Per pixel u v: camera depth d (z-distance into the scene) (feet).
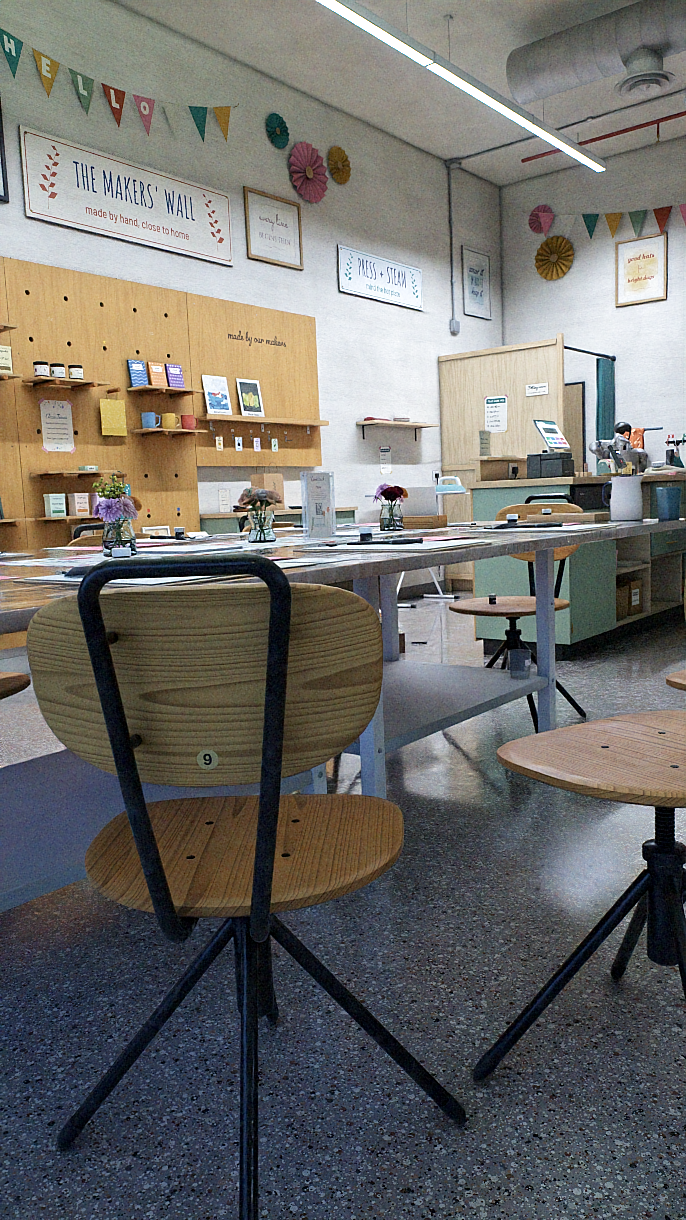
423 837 7.581
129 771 3.037
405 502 9.302
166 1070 4.605
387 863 3.624
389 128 23.147
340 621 3.104
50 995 5.363
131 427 17.302
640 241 25.497
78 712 3.218
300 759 3.207
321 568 4.640
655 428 25.249
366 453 23.329
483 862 7.018
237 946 3.931
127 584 4.049
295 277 20.962
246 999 3.719
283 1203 3.702
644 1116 4.122
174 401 18.093
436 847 7.355
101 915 6.386
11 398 15.340
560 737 4.446
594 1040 4.703
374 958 5.632
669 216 24.967
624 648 15.963
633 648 15.926
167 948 5.871
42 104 15.758
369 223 23.020
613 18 17.069
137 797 3.060
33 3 15.545
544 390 23.834
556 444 16.203
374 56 19.321
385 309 23.698
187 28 17.860
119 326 16.989
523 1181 3.765
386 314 23.741
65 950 5.902
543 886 6.550
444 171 25.570
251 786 6.345
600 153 25.510
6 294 15.193
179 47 18.043
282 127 20.389
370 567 4.950
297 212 20.864
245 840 3.892
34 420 15.694
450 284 26.057
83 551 7.550
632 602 17.430
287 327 20.557
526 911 6.173
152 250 17.738
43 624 3.161
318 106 21.329
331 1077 4.494
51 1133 4.176
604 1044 4.666
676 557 19.090
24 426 15.550
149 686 3.151
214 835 3.965
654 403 25.835
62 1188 3.835
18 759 10.486
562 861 6.974
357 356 22.871
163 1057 4.715
